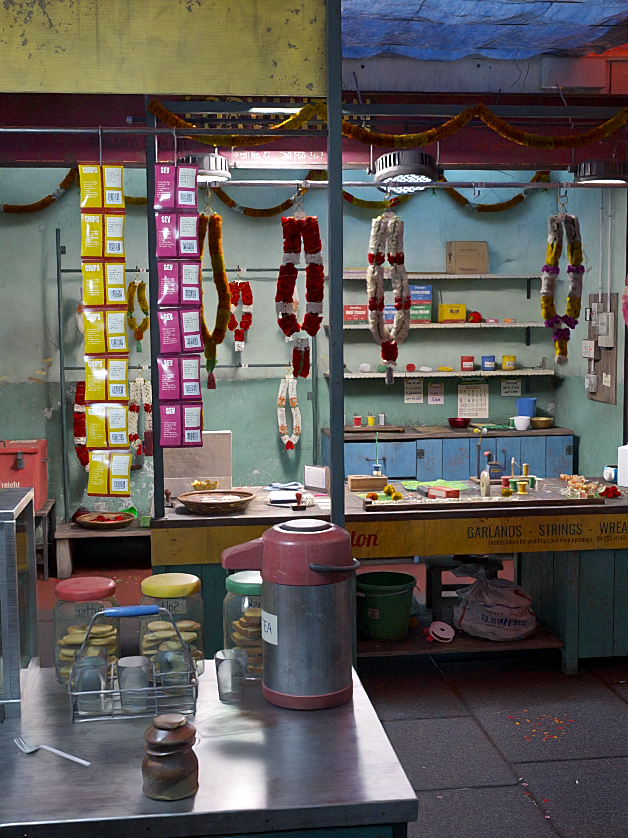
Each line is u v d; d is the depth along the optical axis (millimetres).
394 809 1518
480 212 7000
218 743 1722
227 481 4904
